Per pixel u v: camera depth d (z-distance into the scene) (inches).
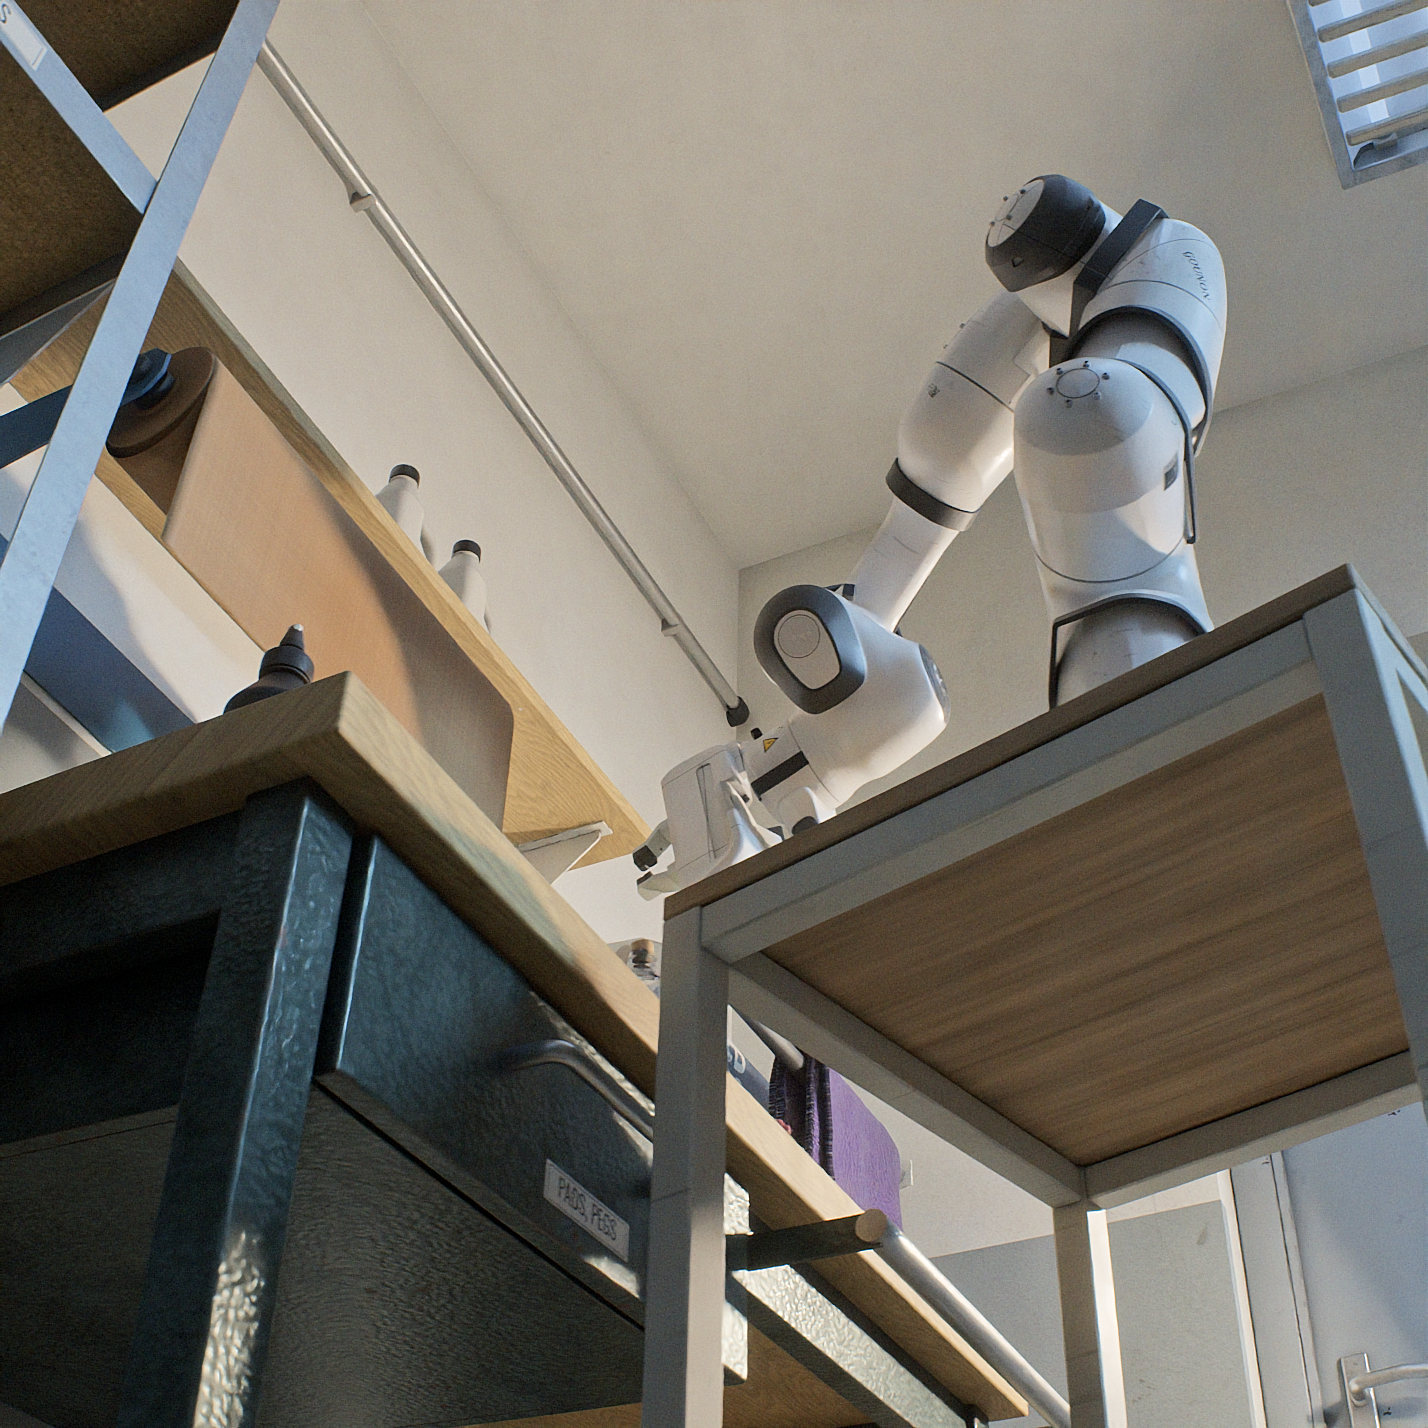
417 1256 36.17
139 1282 37.94
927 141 104.36
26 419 53.50
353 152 92.23
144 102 74.69
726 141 104.68
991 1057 42.55
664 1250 33.14
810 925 36.52
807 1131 81.30
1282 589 107.89
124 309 41.68
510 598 95.41
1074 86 101.20
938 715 59.82
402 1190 33.78
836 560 127.74
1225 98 101.36
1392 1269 84.68
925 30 98.79
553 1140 36.54
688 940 37.40
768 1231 45.07
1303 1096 43.47
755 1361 54.97
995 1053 42.41
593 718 101.03
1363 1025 41.40
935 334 115.27
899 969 39.63
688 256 111.04
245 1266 27.05
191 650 68.03
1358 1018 41.16
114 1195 34.52
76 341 60.43
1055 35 98.74
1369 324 113.42
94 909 33.80
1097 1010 40.89
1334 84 98.34
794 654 60.05
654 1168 34.49
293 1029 30.03
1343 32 94.27
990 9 97.65
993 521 122.93
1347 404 114.49
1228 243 109.13
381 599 57.14
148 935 32.76
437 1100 32.97
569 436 109.12
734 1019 107.27
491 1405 43.16
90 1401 44.48
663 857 104.71
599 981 38.61
